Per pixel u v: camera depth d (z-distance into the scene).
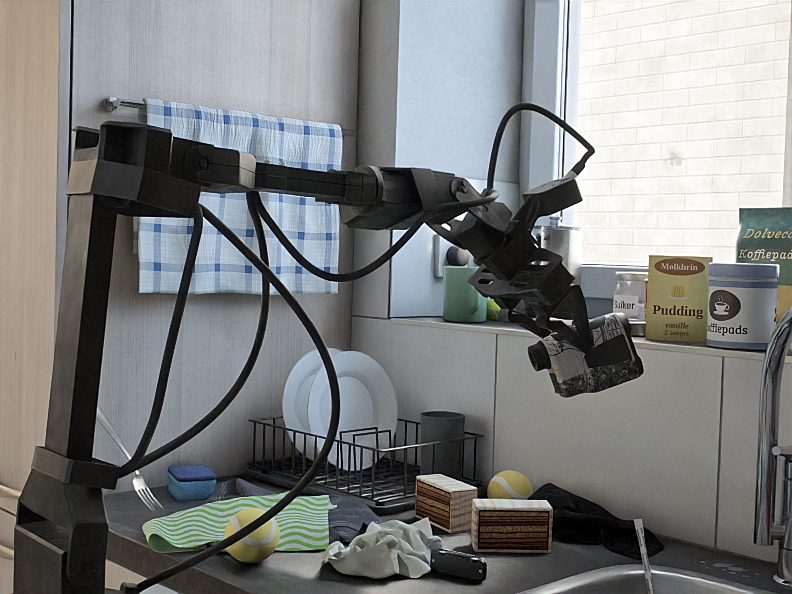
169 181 0.764
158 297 1.659
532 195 1.047
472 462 1.719
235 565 1.266
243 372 0.860
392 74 1.867
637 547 1.391
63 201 1.542
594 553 1.364
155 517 1.479
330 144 1.816
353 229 1.935
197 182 0.786
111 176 0.753
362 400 1.778
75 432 0.757
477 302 1.744
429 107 1.915
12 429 1.650
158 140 0.758
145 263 1.578
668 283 1.522
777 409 1.243
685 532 1.432
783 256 1.563
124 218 1.611
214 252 1.664
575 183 1.044
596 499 1.540
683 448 1.434
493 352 1.685
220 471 1.756
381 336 1.880
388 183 0.953
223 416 1.755
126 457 1.633
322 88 1.868
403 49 1.863
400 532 1.285
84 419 0.761
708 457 1.406
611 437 1.520
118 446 1.623
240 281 1.702
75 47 1.543
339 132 1.832
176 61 1.661
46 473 0.764
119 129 0.763
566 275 0.985
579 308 1.029
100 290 0.765
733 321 1.399
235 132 1.680
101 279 0.765
